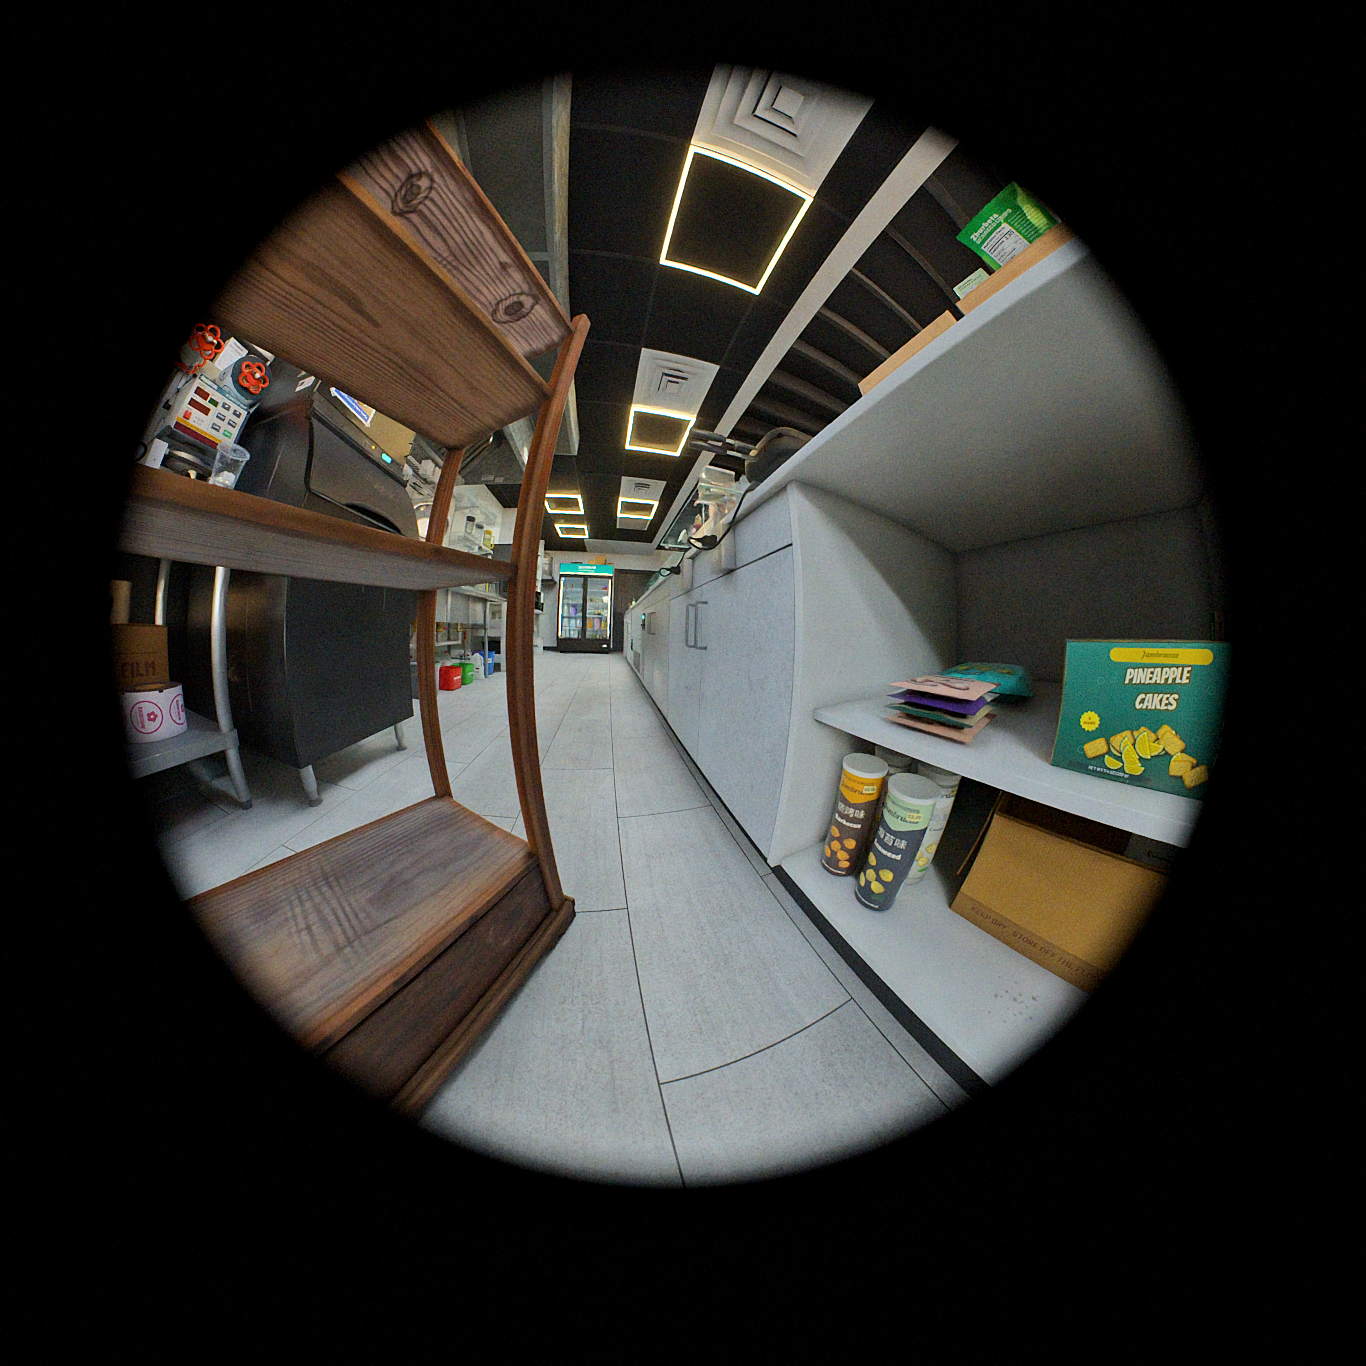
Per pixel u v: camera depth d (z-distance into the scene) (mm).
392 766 609
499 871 232
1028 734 140
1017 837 113
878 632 428
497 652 2914
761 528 486
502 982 134
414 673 1358
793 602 397
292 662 288
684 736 957
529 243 410
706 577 785
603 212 380
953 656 544
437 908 142
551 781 789
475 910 161
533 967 190
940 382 129
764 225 422
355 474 451
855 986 137
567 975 191
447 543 2247
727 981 195
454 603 1788
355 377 139
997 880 108
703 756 754
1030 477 172
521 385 267
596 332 1117
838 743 397
